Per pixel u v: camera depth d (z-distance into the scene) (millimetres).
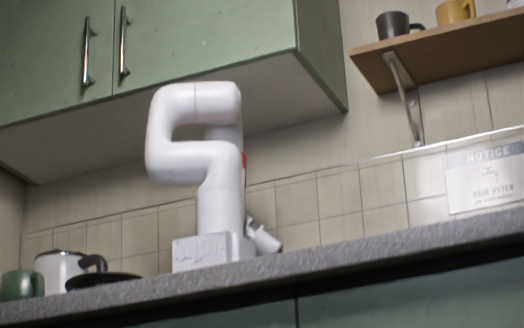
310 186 2316
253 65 2154
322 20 2316
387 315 1517
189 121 2040
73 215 2574
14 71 2402
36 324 1758
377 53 2169
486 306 1458
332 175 2304
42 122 2346
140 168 2543
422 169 2218
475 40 2133
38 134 2400
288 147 2389
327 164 2329
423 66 2225
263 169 2394
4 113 2363
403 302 1514
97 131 2398
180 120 2027
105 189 2563
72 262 2154
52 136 2412
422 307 1499
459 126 2228
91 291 1704
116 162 2554
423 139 2247
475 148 2181
